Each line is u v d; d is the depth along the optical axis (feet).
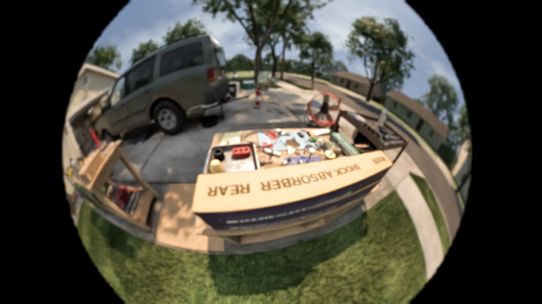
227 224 0.773
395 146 1.425
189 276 1.357
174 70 4.903
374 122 2.444
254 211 0.612
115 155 1.175
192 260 1.735
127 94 2.870
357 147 3.280
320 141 1.812
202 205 0.549
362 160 0.911
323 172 0.787
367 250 1.788
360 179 0.734
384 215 2.531
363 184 0.873
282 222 0.957
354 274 1.362
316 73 17.572
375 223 2.449
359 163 0.876
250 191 0.652
